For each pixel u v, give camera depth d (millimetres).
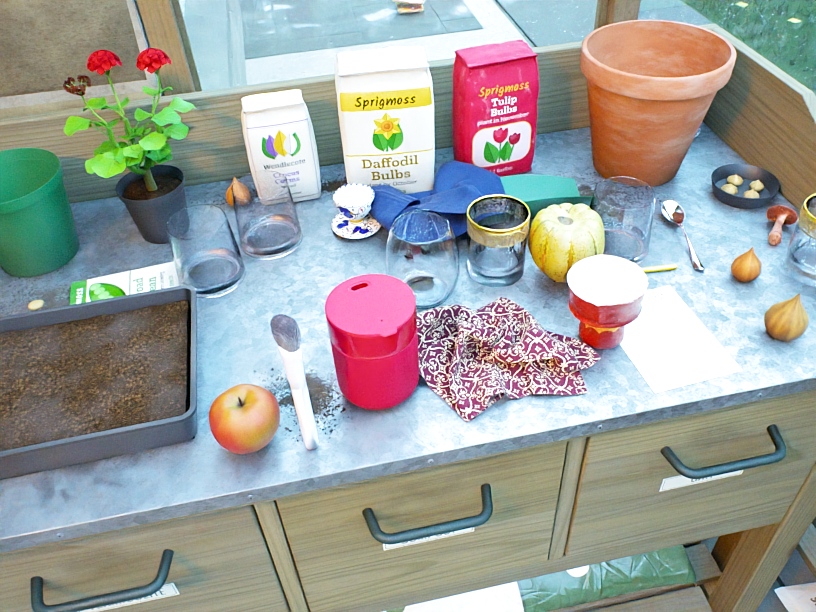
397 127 957
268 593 887
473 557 933
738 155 1088
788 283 868
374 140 969
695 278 883
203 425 747
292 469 701
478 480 815
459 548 910
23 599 787
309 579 885
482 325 809
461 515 858
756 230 948
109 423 706
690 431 838
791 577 1492
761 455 835
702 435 849
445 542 893
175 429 706
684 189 1027
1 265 939
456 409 744
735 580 1223
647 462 865
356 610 970
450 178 1012
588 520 930
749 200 968
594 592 1290
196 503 683
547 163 1096
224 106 1026
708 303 848
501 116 996
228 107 1028
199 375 800
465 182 1001
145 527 746
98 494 690
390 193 975
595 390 757
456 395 747
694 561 1393
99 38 967
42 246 920
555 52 1075
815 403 854
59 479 705
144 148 849
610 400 746
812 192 943
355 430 733
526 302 865
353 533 835
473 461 788
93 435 681
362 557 876
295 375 638
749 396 756
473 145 1016
